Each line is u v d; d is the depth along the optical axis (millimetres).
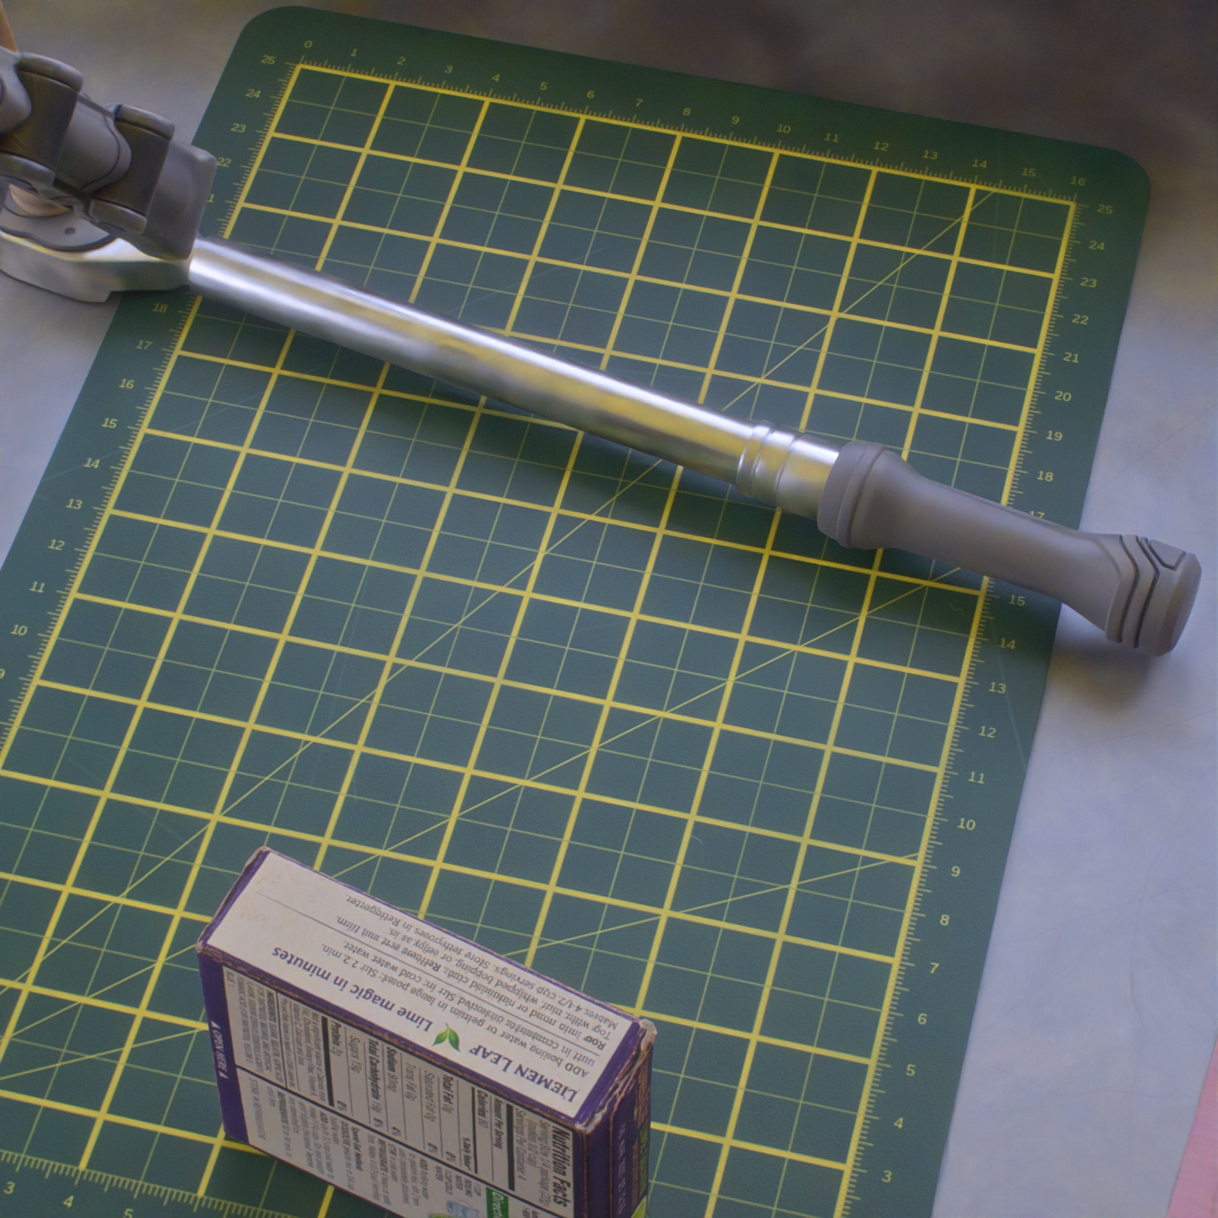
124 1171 723
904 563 819
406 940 672
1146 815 780
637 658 802
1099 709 797
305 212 886
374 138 901
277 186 891
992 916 761
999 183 892
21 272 870
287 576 816
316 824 775
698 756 786
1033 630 807
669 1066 738
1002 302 868
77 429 843
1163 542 826
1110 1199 723
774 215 885
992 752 787
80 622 808
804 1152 726
